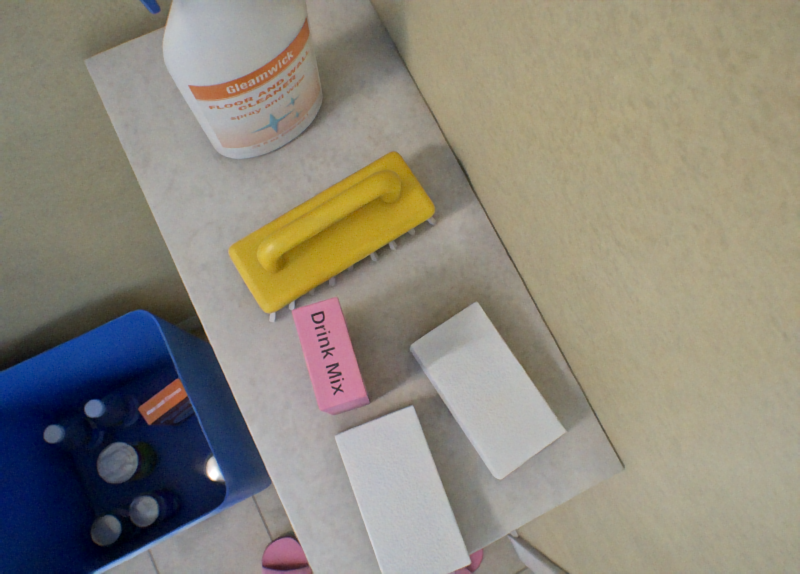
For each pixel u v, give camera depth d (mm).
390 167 507
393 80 564
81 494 1356
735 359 294
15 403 1185
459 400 486
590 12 277
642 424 433
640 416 430
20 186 697
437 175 548
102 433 1339
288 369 511
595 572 790
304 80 487
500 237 540
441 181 547
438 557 463
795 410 269
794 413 271
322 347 415
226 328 515
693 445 375
